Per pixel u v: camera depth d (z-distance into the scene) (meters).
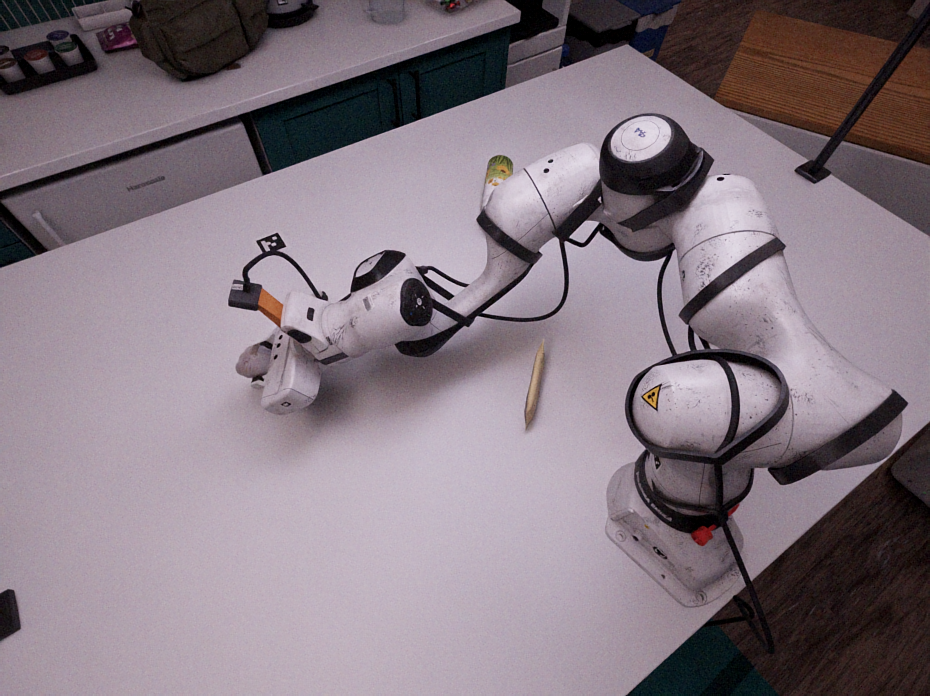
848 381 0.484
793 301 0.524
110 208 1.237
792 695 1.366
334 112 1.420
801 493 0.824
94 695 0.658
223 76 1.262
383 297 0.669
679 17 3.386
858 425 0.468
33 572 0.734
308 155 1.468
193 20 1.158
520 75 1.933
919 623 1.469
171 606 0.714
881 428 0.466
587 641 0.703
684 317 0.590
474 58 1.564
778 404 0.456
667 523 0.683
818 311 1.028
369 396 0.898
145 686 0.664
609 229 0.756
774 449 0.479
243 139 1.305
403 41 1.376
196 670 0.675
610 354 0.960
